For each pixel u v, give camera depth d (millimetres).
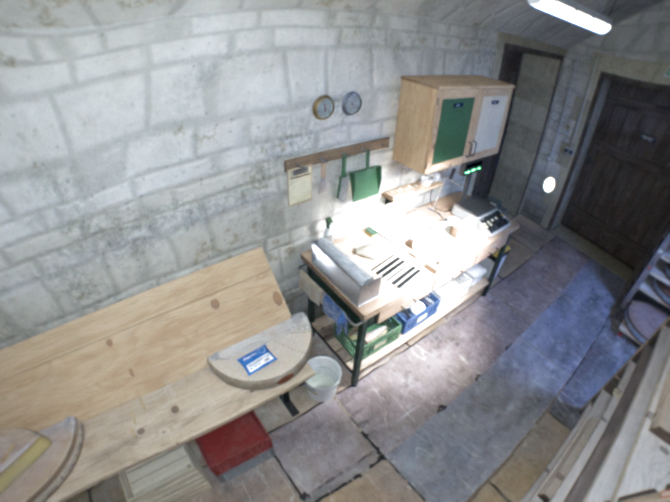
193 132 1512
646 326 2672
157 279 1809
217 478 1882
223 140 1628
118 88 1194
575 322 3016
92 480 1205
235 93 1531
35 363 1401
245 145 1720
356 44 1754
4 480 1063
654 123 3024
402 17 1814
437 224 2640
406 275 2204
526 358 2699
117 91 1198
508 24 2260
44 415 1367
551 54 3019
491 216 2677
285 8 1419
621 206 3667
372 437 2182
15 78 942
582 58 3108
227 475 1895
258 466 1979
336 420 2278
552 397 2378
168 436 1442
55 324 1507
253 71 1519
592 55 3007
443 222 2667
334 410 2339
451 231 2485
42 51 949
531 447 2061
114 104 1219
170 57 1256
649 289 2880
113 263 1590
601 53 2926
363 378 2560
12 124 999
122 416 1483
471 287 3117
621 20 2639
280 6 1390
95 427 1406
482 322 3028
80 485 1181
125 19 1047
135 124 1324
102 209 1420
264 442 1860
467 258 2401
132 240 1602
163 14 1122
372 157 2316
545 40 2777
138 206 1533
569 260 3821
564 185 3920
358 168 2292
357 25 1686
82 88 1098
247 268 2048
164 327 1768
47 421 1367
